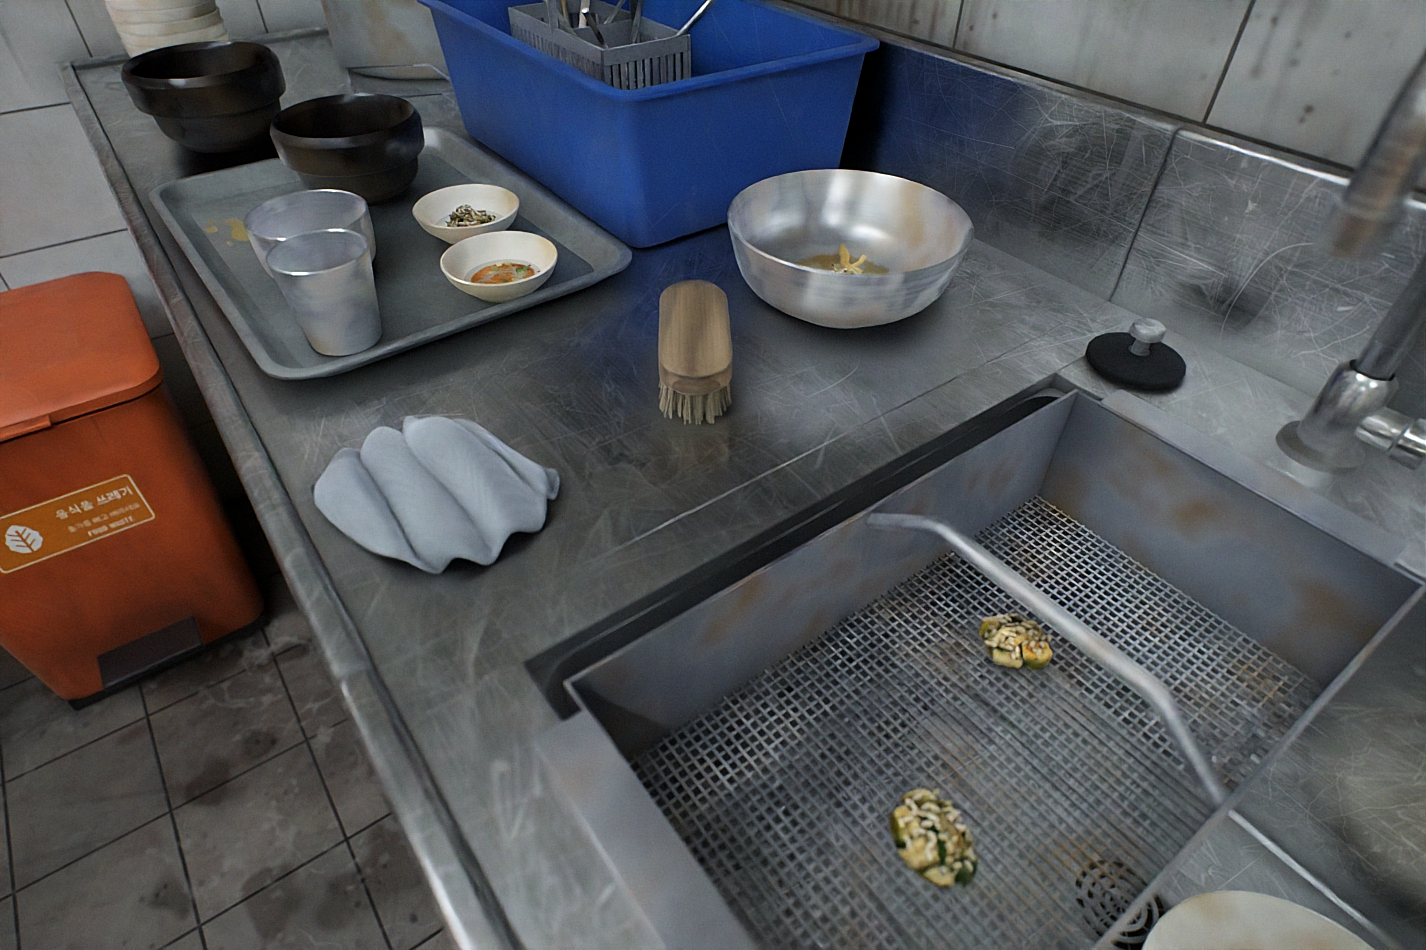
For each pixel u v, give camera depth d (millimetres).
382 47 1130
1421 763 521
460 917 323
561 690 456
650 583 468
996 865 619
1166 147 629
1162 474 579
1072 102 674
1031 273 753
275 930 1103
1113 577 612
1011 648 546
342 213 739
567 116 757
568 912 335
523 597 459
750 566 514
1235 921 577
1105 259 705
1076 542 640
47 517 1126
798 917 431
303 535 479
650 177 727
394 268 738
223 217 813
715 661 497
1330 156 564
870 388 614
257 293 702
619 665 433
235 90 895
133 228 775
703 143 740
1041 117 701
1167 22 613
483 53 849
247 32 1303
